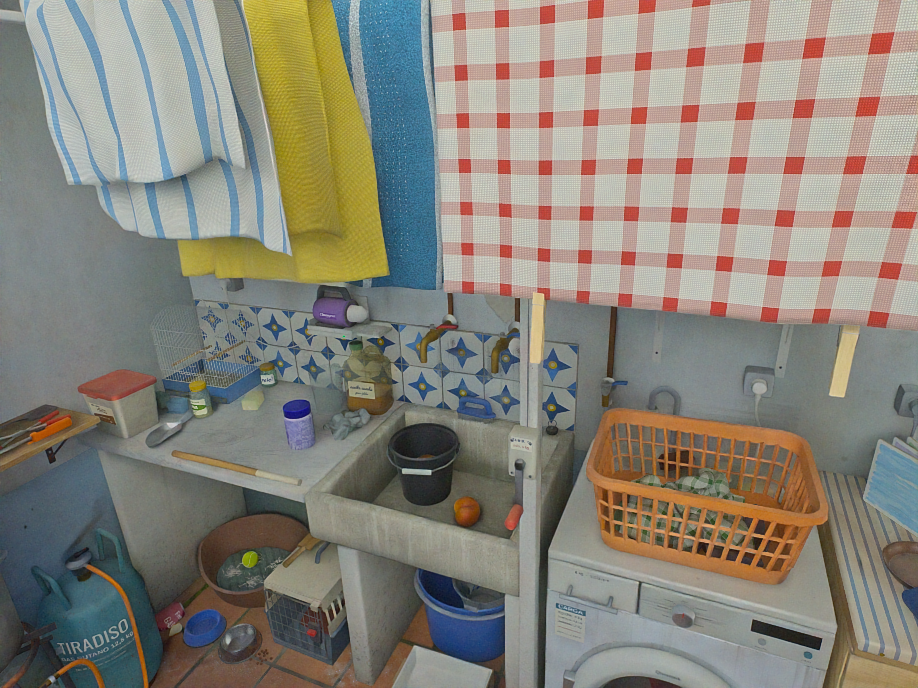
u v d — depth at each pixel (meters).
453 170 0.506
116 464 2.106
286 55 0.674
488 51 0.460
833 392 0.467
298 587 2.066
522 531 1.365
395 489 2.009
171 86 0.588
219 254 0.854
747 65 0.397
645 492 1.270
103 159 0.645
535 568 1.393
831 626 1.198
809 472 1.314
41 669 2.010
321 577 2.105
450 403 2.068
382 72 0.775
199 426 2.038
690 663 1.352
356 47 0.767
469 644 2.067
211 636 2.224
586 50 0.432
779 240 0.426
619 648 1.425
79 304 1.972
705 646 1.337
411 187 0.817
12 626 1.532
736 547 1.272
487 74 0.466
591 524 1.495
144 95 0.593
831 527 1.426
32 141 1.786
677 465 1.570
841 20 0.372
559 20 0.433
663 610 1.342
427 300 1.965
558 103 0.454
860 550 1.344
